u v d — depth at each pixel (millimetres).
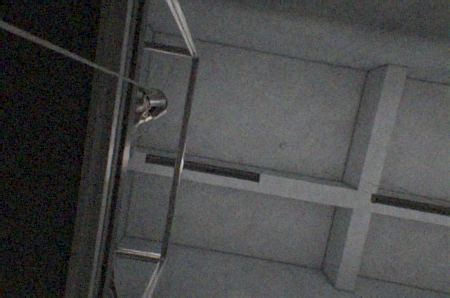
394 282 4414
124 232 4312
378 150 3673
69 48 501
